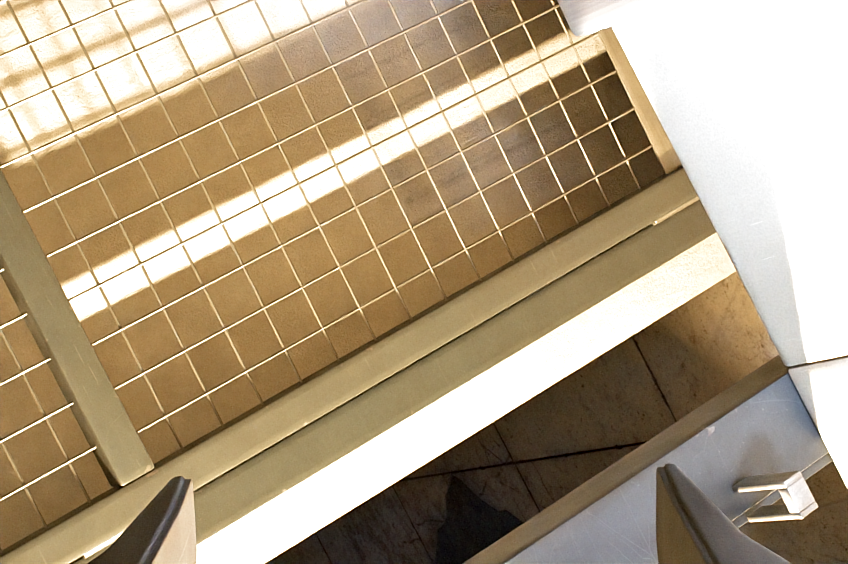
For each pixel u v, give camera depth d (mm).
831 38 799
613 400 3001
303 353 2062
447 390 1990
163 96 2041
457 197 2185
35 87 1977
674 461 904
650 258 2138
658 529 248
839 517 2627
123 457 1760
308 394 1859
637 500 891
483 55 2236
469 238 2183
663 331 2782
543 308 2062
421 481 3799
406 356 1916
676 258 2311
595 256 2111
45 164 1967
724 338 2657
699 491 236
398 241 2140
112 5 1830
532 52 2268
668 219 2159
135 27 2040
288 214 2083
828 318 891
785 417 939
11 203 1740
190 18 2071
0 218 1733
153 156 2023
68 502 1915
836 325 888
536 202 2233
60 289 1752
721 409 937
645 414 2938
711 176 915
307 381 1863
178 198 2028
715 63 872
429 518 3854
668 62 901
